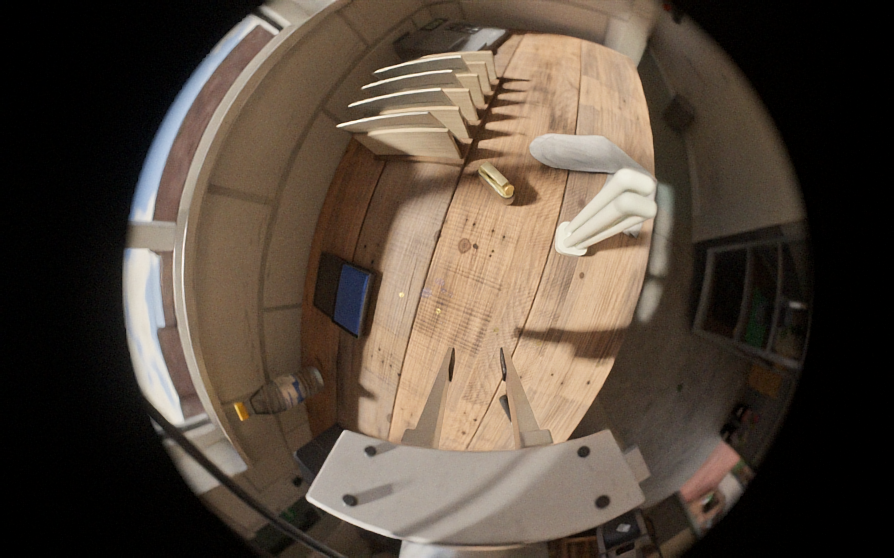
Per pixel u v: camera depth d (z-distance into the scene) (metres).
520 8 0.145
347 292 0.279
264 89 0.080
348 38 0.127
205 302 0.115
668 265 0.868
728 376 0.589
